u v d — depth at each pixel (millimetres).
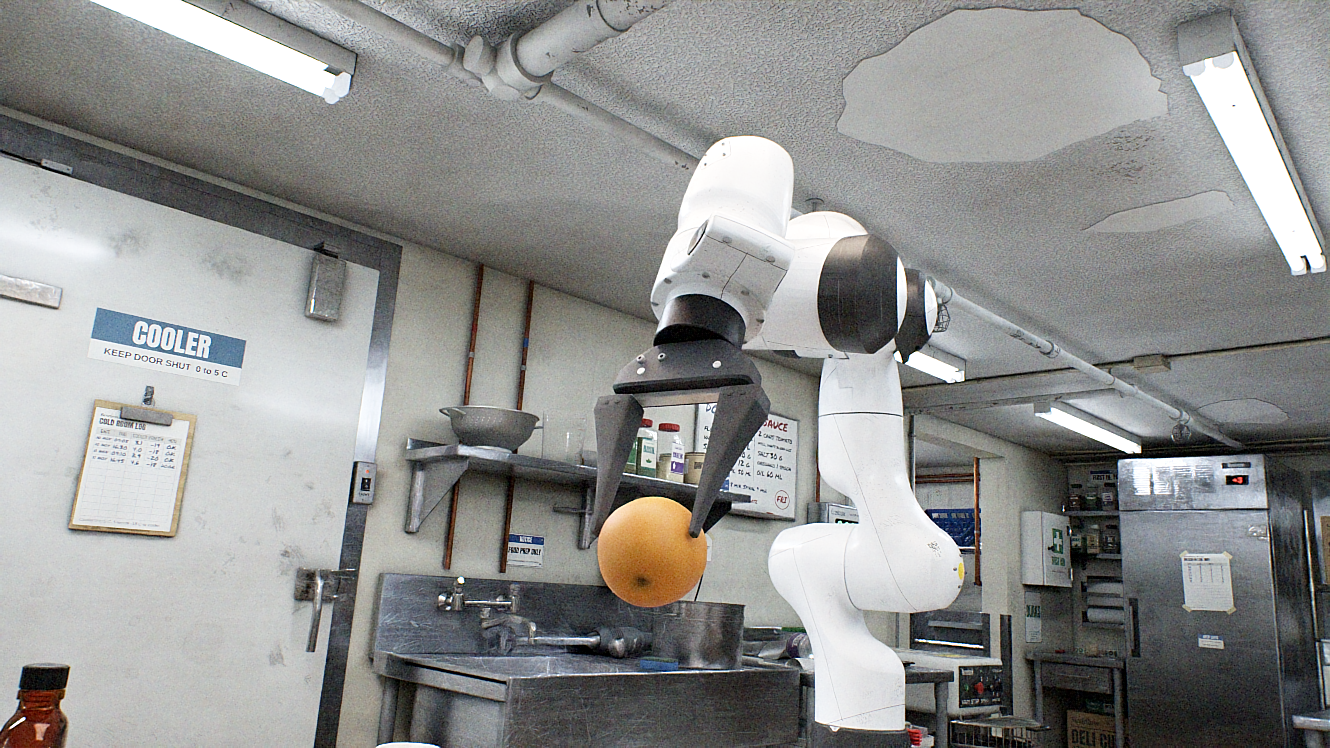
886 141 2005
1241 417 4455
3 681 1958
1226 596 4621
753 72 1777
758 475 3827
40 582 2023
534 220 2581
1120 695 4957
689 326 652
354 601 2558
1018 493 5524
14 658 1976
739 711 2626
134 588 2148
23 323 2054
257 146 2234
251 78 1921
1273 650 4441
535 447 3056
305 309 2502
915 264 2729
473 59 1628
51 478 2058
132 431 2168
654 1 1401
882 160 2099
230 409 2343
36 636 2007
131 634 2133
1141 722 4778
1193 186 2129
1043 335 3350
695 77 1808
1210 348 3377
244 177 2420
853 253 742
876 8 1562
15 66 1937
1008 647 5215
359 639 2561
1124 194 2191
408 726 2634
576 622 3057
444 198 2470
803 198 2326
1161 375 3795
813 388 4187
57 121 2173
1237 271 2625
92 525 2091
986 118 1884
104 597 2104
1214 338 3256
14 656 1976
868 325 742
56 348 2092
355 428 2572
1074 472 6039
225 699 2259
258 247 2439
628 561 569
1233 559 4632
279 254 2476
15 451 2017
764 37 1663
